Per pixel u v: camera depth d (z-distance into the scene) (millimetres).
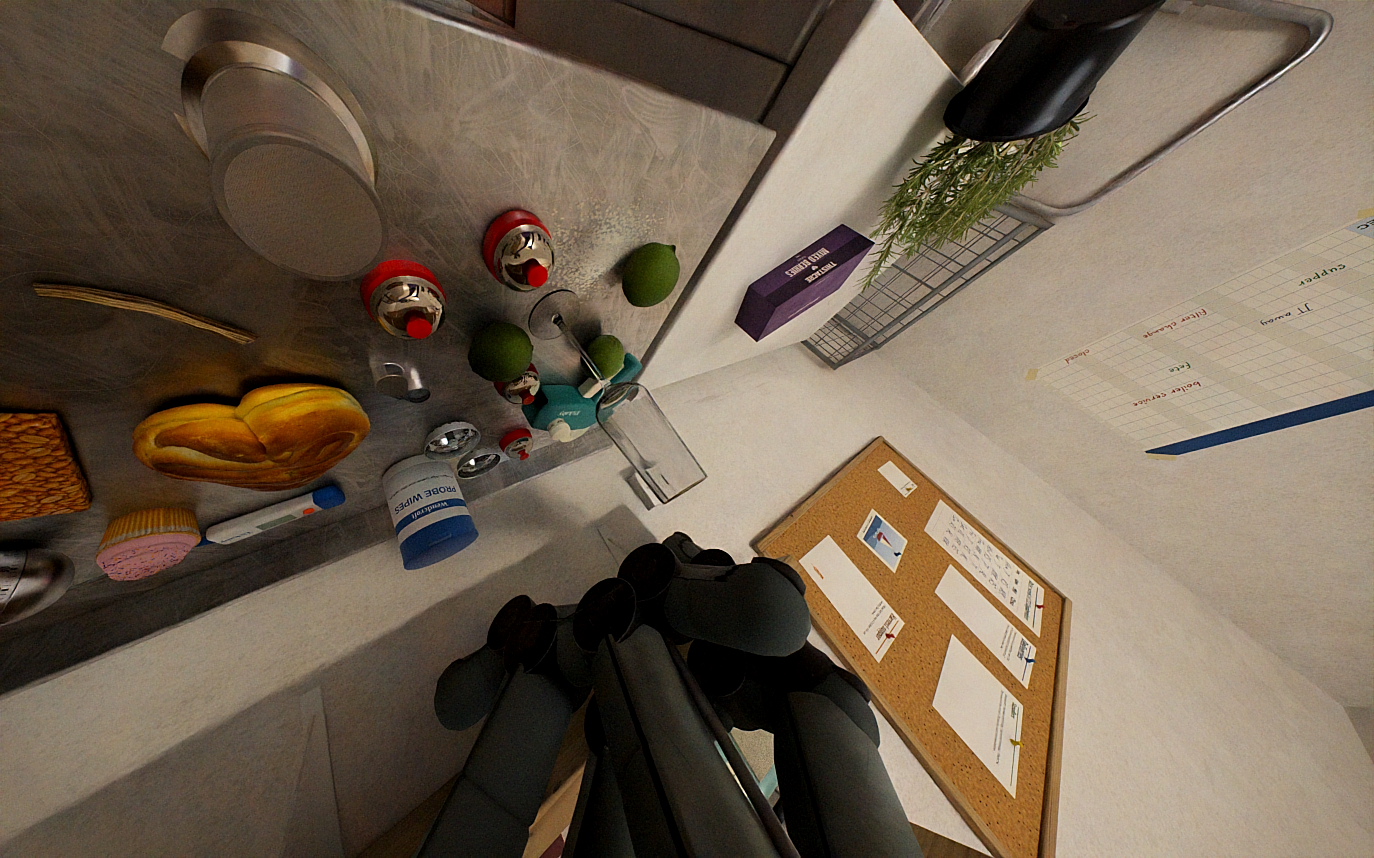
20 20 110
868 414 1170
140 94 132
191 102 128
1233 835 598
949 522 904
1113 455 1087
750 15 369
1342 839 653
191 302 194
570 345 430
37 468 212
